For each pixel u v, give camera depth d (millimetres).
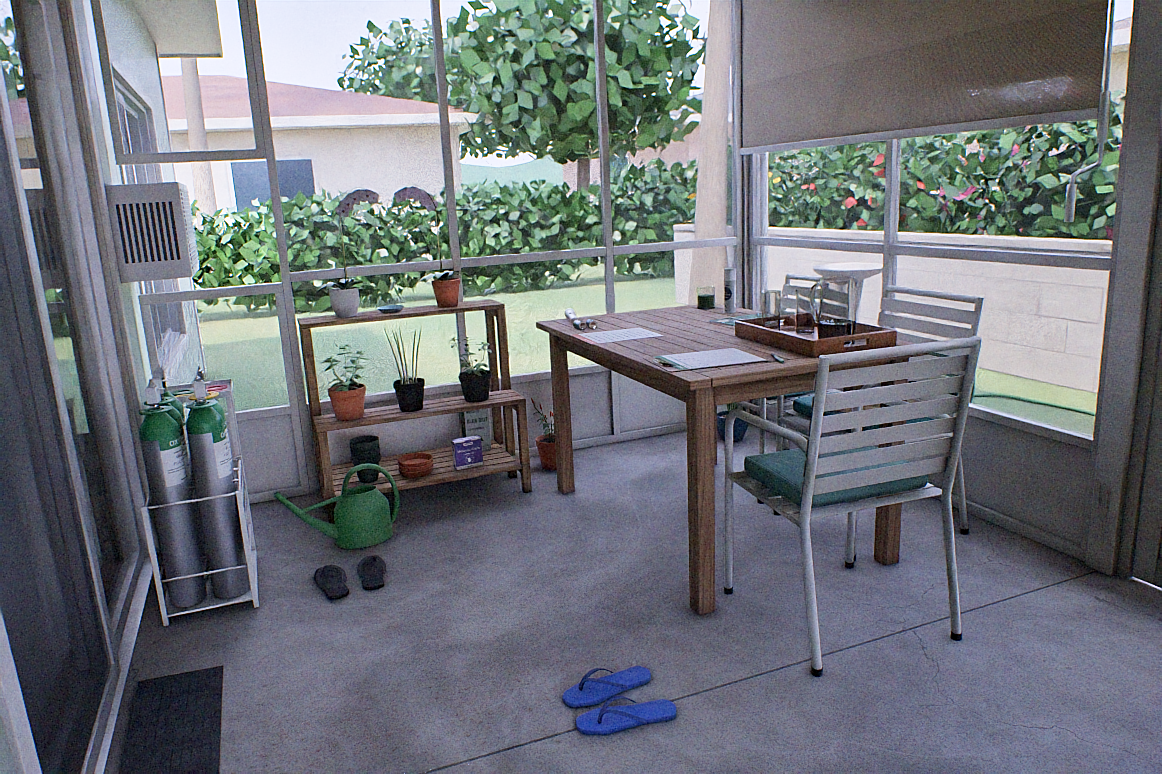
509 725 1994
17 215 1926
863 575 2653
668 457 3920
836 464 2088
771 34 3723
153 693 2178
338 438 3693
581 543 3013
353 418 3254
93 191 2795
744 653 2249
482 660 2283
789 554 2833
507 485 3656
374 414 3331
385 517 3112
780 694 2058
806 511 2086
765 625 2386
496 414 3856
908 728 1901
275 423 3579
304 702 2126
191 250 3115
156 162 3193
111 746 1979
